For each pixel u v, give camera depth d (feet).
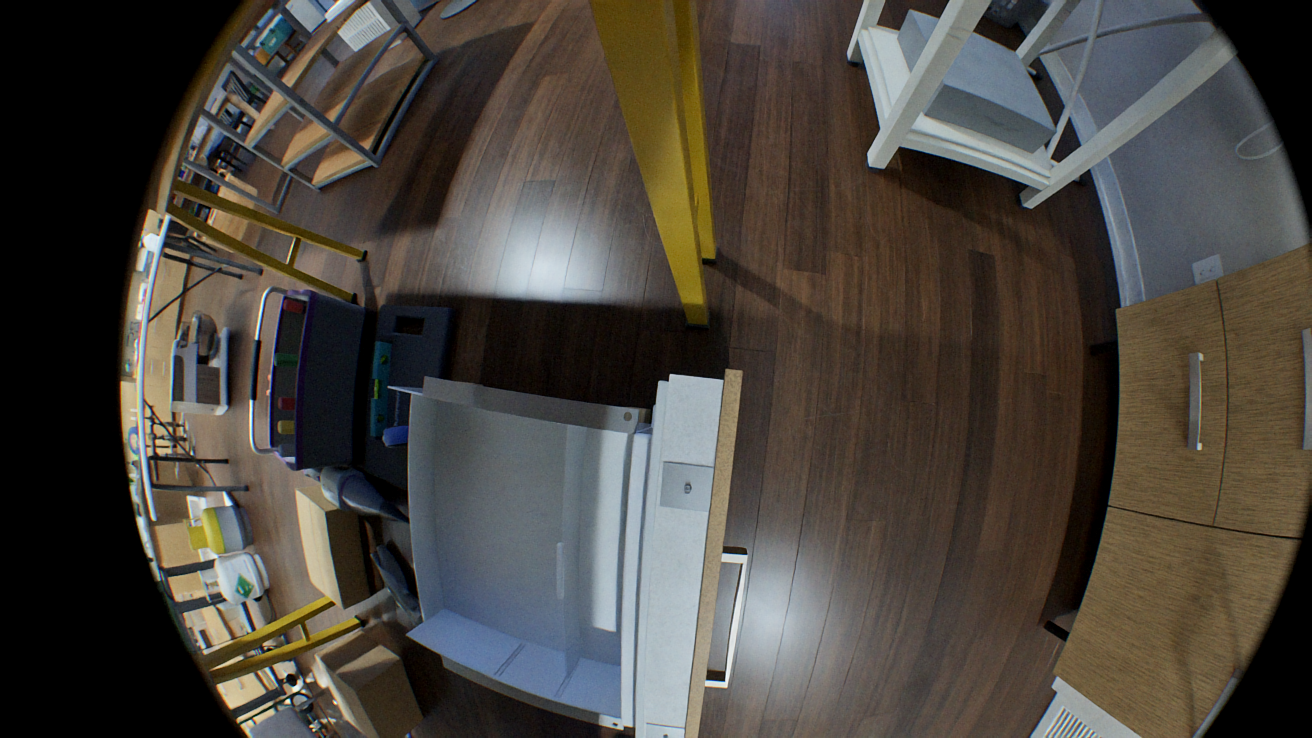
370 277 2.283
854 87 2.391
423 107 2.465
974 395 2.159
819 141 2.332
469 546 1.908
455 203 2.323
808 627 2.029
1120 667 0.842
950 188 2.300
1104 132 1.154
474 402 1.514
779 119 2.351
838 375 2.178
